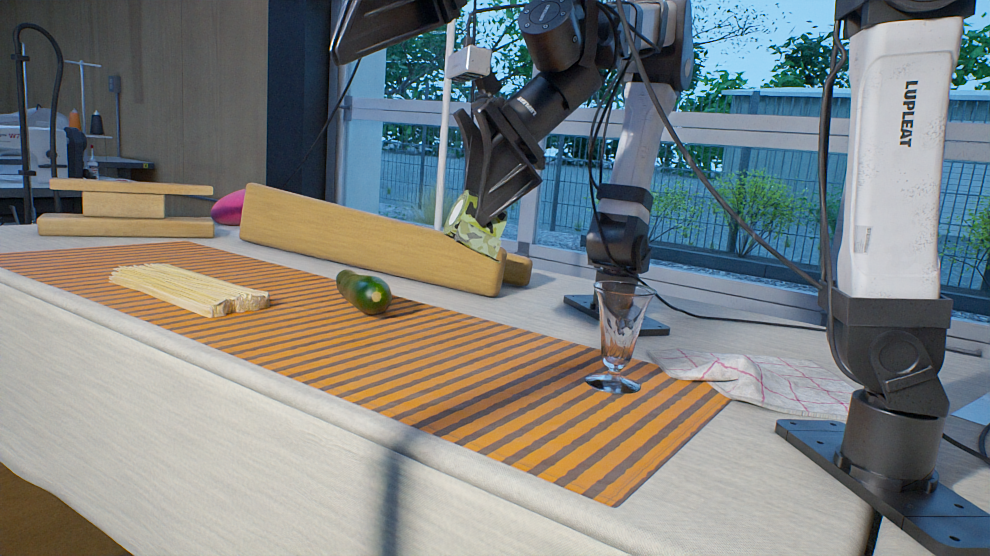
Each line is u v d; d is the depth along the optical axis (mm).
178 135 4650
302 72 3510
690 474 526
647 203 955
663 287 2719
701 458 556
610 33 733
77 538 1599
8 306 944
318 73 3574
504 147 699
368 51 476
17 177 3112
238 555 688
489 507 493
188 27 4439
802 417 668
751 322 1041
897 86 468
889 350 485
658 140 977
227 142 4348
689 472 529
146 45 4740
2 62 6049
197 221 1367
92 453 850
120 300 873
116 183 1304
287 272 1120
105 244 1231
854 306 490
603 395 677
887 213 484
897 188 480
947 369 883
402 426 567
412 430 561
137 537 808
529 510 474
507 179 700
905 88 467
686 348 875
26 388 942
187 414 713
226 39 4230
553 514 470
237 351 716
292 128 3604
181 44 4505
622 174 953
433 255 1106
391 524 554
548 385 693
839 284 532
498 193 709
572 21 663
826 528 465
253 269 1122
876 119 476
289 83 3577
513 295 1098
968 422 695
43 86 5671
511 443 551
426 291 1073
